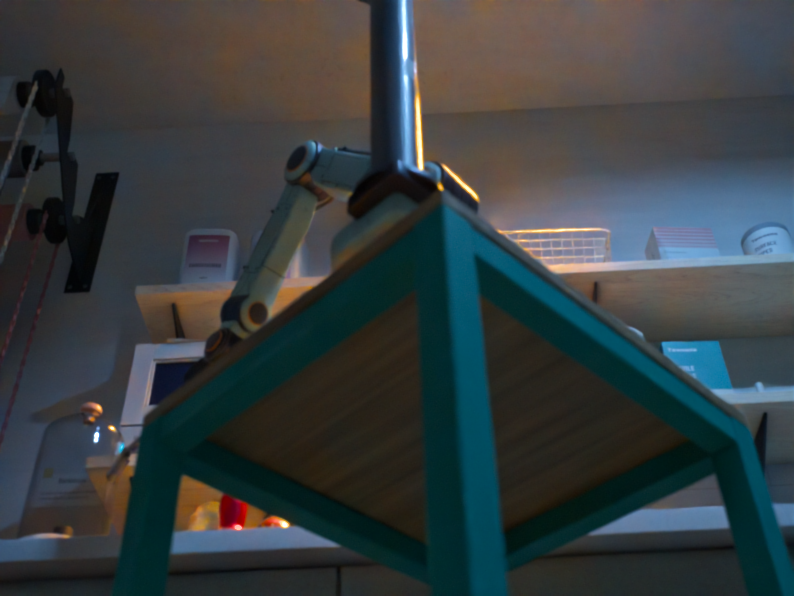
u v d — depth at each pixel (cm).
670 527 118.6
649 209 245.4
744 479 89.5
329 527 100.9
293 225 134.4
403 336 84.4
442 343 65.3
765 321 213.1
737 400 180.8
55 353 223.4
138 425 174.6
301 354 81.1
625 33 257.5
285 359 81.5
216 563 121.2
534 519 105.7
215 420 87.3
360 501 103.1
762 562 84.5
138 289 203.3
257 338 84.6
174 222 250.2
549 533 103.2
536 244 239.2
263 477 96.9
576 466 99.4
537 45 259.5
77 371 219.7
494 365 87.5
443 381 63.4
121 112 271.5
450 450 59.7
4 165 226.5
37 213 234.6
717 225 240.6
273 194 255.5
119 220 251.6
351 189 124.8
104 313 230.8
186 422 87.5
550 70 265.1
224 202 254.3
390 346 85.3
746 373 211.0
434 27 254.8
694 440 91.3
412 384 89.2
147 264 240.8
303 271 219.6
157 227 249.3
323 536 102.2
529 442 96.1
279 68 262.6
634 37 258.4
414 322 83.1
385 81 109.8
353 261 78.9
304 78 265.1
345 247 99.7
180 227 248.9
